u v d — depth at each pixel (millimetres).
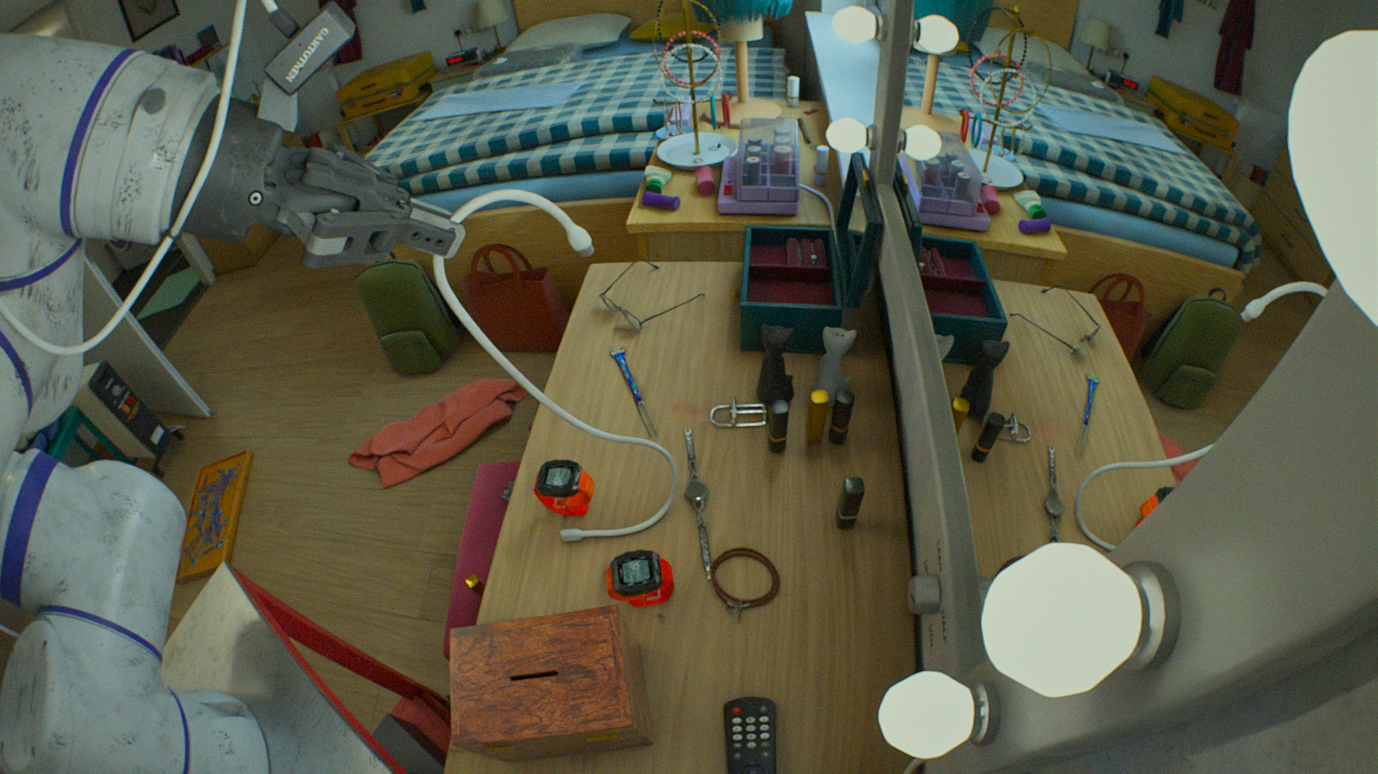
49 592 268
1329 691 87
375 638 1347
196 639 533
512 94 1720
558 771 493
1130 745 188
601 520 641
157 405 1900
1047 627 129
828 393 689
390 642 1340
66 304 172
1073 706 180
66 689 230
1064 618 127
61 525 286
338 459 1692
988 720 247
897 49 482
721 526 629
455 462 1647
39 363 157
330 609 1395
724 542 618
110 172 128
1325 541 72
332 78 2615
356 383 1885
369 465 1654
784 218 864
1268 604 89
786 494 645
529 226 1610
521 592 598
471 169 1502
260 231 2531
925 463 429
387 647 1333
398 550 1491
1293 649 80
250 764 424
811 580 587
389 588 1427
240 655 523
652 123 1489
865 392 720
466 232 1629
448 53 2639
